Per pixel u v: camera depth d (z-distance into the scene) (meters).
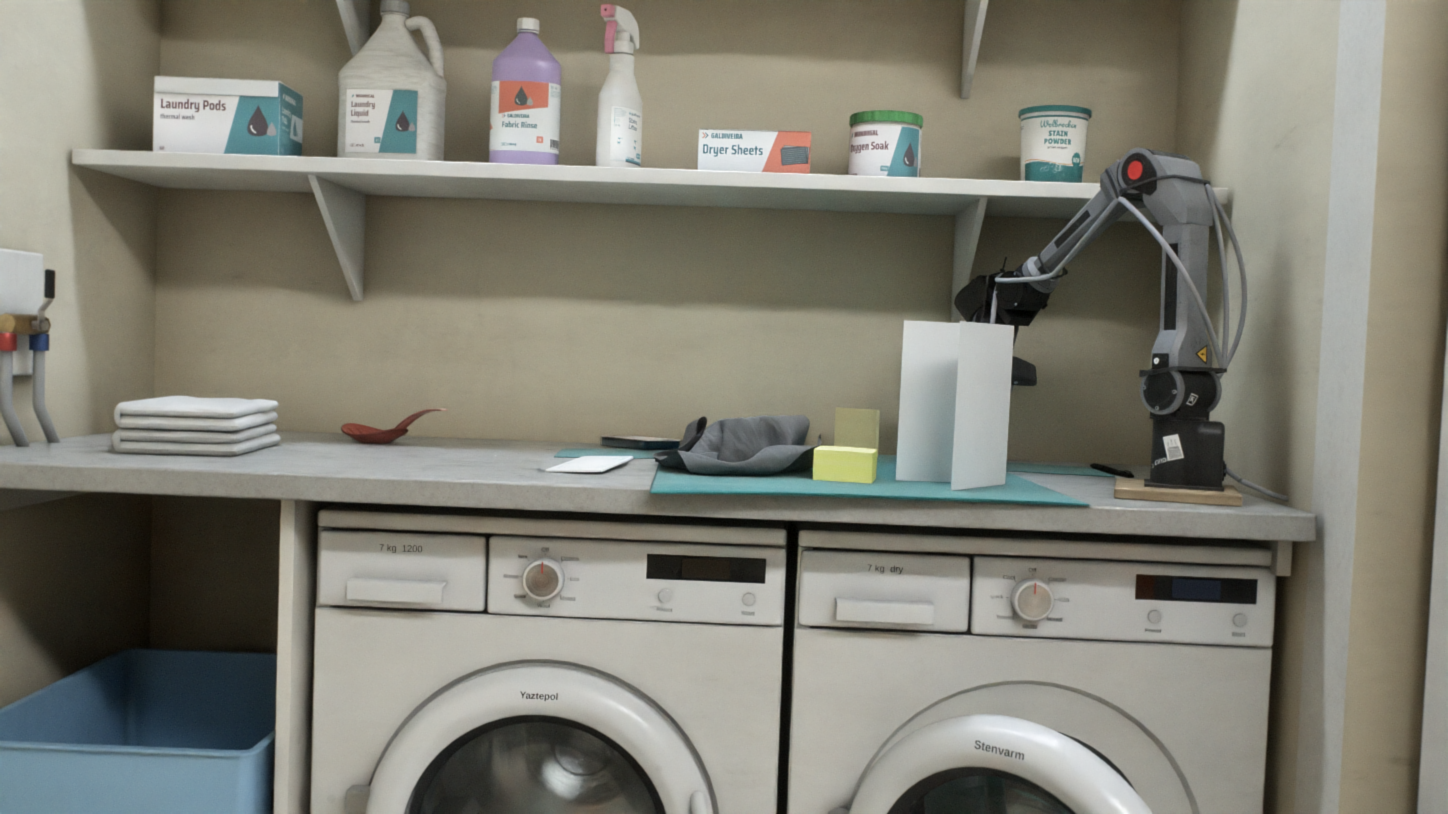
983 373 1.712
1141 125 2.219
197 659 2.133
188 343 2.281
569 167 1.950
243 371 2.280
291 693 1.673
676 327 2.256
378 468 1.700
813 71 2.231
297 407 2.280
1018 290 1.911
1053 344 2.239
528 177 1.952
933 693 1.687
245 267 2.272
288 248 2.269
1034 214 2.170
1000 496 1.611
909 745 1.582
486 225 2.257
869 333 2.247
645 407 2.263
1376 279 1.481
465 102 2.249
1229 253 1.934
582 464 1.794
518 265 2.259
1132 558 1.671
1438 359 1.483
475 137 2.252
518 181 1.983
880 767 1.608
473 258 2.261
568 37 2.240
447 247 2.261
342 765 1.713
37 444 1.855
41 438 1.933
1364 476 1.491
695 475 1.742
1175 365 1.676
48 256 1.933
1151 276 2.229
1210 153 2.035
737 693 1.694
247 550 2.294
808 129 2.235
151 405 1.768
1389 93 1.472
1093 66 2.217
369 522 1.696
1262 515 1.576
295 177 2.040
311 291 2.271
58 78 1.942
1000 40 2.220
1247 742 1.678
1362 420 1.488
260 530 2.291
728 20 2.231
